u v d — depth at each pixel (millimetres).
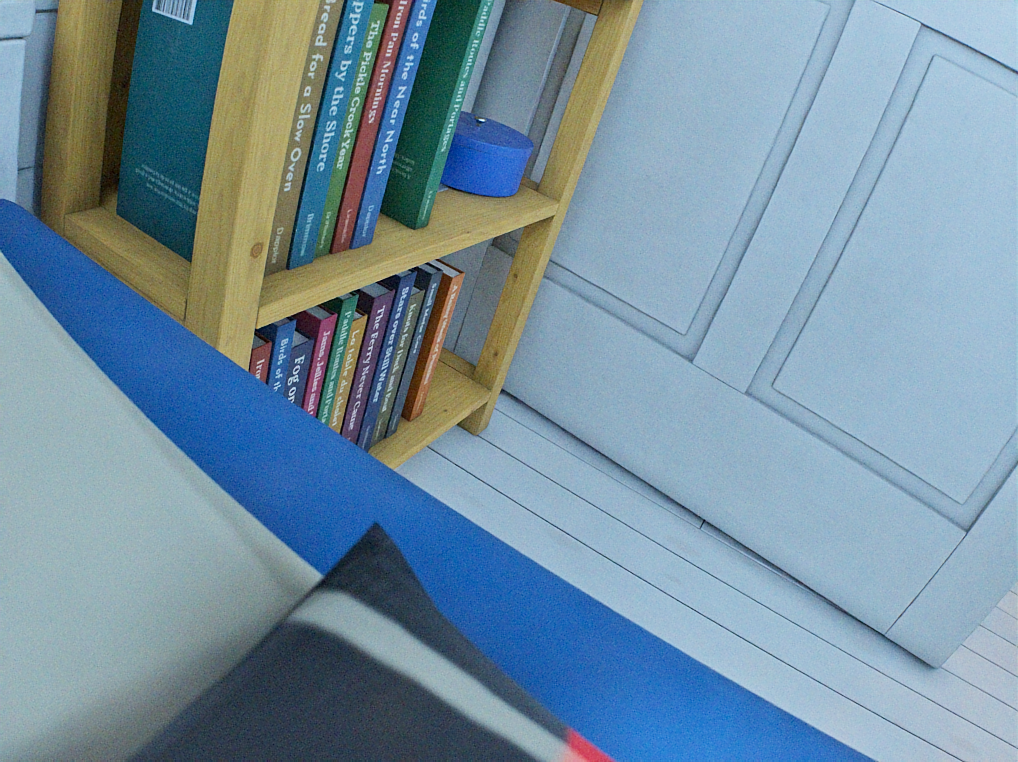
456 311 1312
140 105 538
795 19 877
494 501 1065
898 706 925
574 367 1213
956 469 921
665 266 1084
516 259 1044
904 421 948
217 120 449
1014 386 848
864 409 976
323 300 610
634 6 859
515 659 279
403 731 130
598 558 1028
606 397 1196
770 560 1112
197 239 492
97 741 133
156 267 543
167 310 535
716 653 932
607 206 1107
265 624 178
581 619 307
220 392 359
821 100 888
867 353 954
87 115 540
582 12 1040
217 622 168
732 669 915
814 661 965
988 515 902
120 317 383
